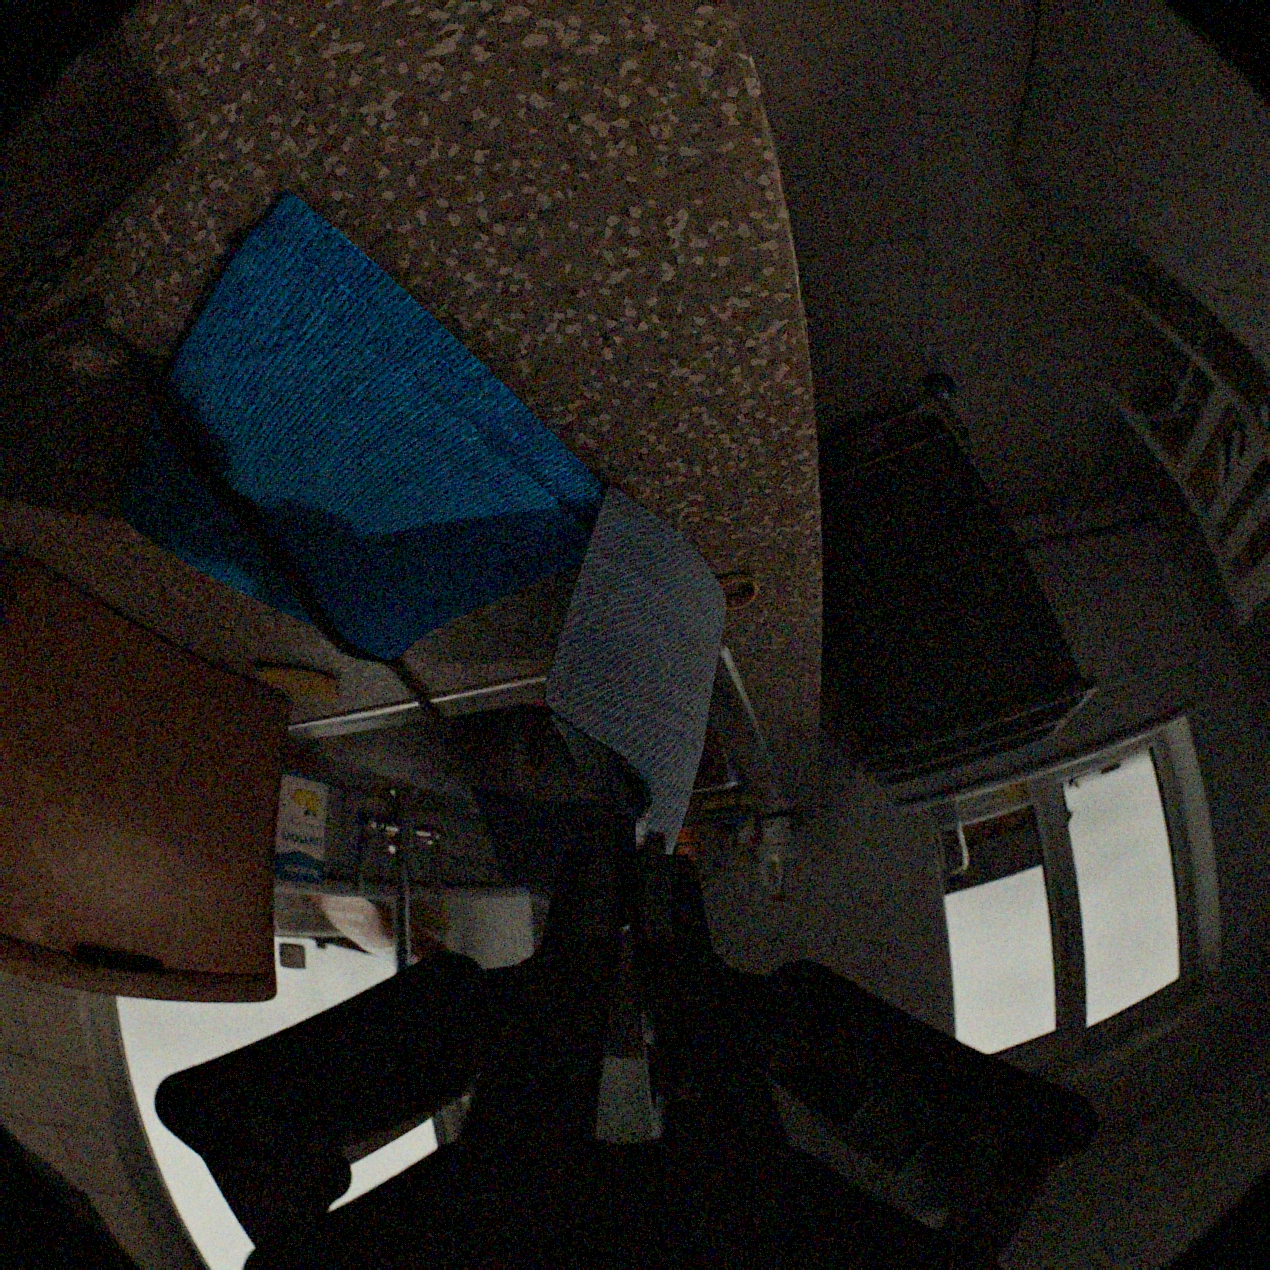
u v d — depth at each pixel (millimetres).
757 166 72
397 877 527
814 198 684
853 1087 56
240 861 221
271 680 247
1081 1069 794
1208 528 704
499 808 184
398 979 58
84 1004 189
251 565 146
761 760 542
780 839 1096
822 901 1350
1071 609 1371
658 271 96
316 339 86
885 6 272
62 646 135
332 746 442
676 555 167
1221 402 527
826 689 1632
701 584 177
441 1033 53
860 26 329
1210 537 702
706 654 178
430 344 100
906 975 1163
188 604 185
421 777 567
